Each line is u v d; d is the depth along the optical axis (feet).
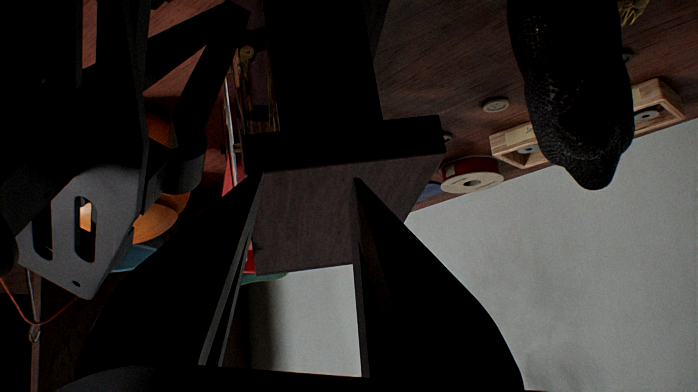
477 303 0.487
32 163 0.570
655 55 1.769
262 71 1.497
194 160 0.807
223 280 0.473
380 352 0.554
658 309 2.227
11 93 0.584
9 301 3.732
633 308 2.279
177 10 1.395
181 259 0.485
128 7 0.504
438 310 0.475
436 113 1.978
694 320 2.153
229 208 0.553
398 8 1.461
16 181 0.560
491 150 2.153
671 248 2.228
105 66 0.542
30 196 0.595
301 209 1.227
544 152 1.116
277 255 1.513
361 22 1.234
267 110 1.679
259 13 1.291
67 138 0.605
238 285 0.582
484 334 0.459
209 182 2.333
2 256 0.556
